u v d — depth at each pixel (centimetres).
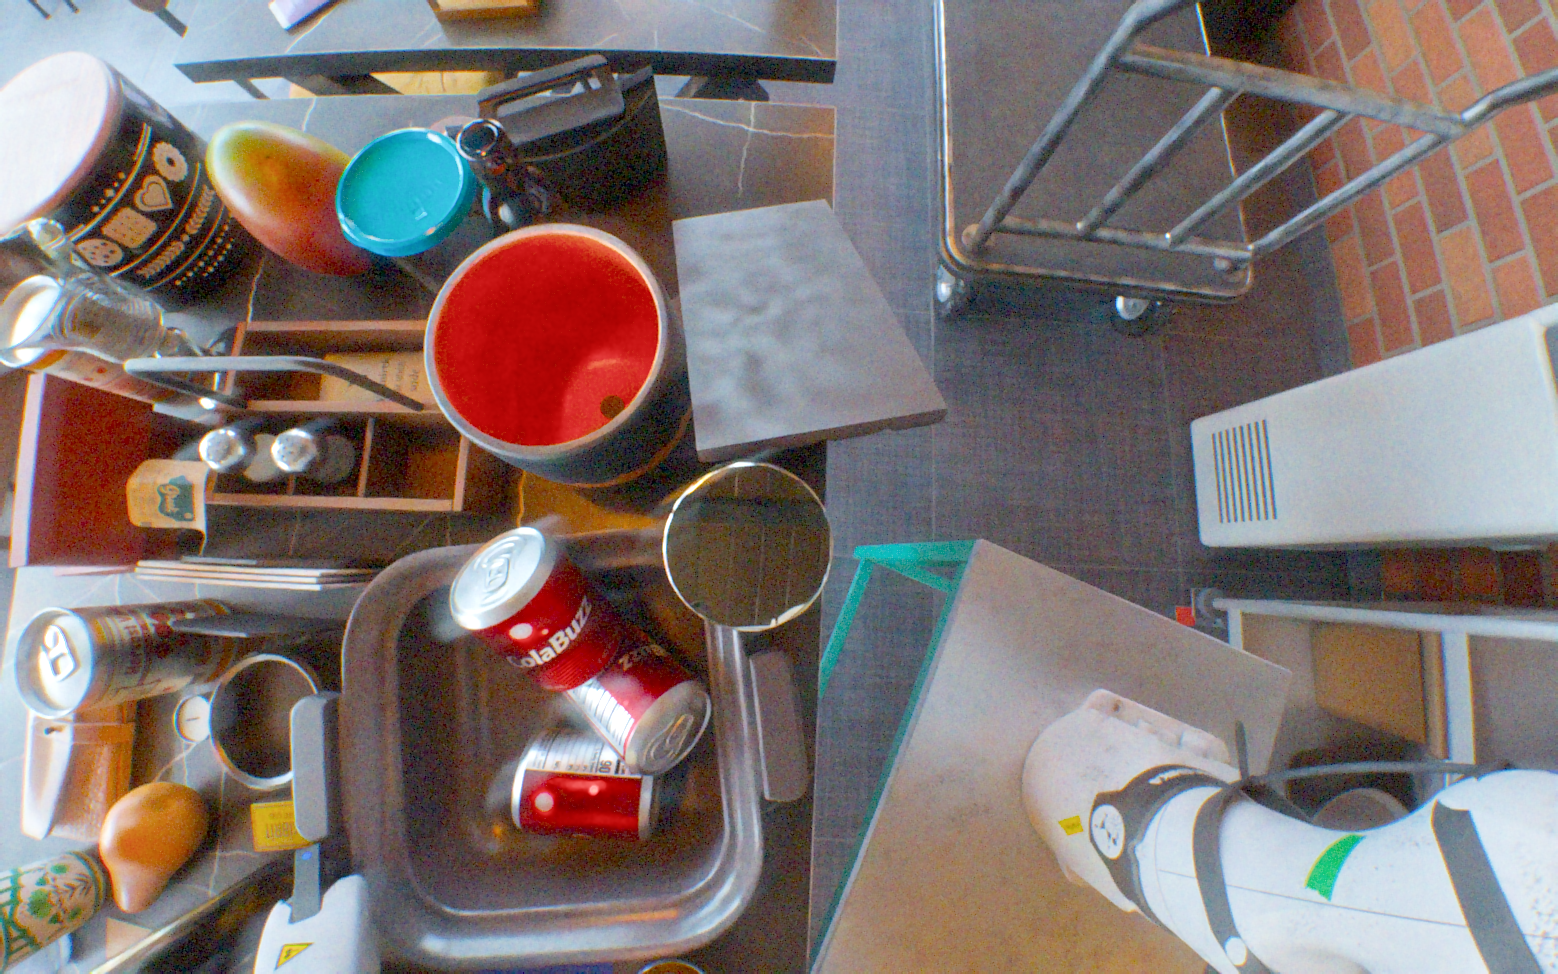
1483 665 59.0
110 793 35.1
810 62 50.1
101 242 34.6
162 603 35.4
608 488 41.9
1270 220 132.1
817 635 40.3
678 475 42.2
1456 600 93.4
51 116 31.5
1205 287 95.6
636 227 45.9
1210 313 126.7
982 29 105.2
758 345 32.5
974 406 121.0
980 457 118.9
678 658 39.3
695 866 32.9
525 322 36.4
